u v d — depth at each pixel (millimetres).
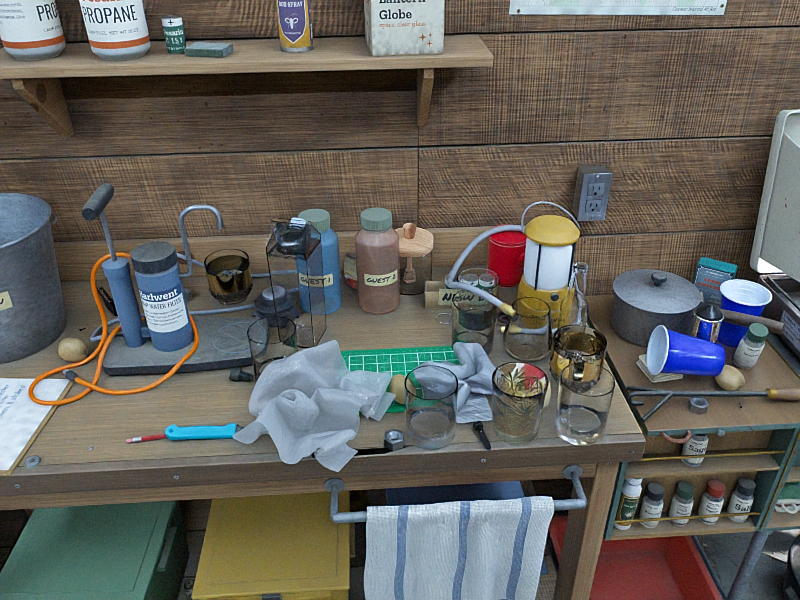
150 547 1457
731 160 1497
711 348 1262
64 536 1479
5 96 1324
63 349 1248
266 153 1418
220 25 1280
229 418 1144
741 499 1444
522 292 1332
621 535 1452
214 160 1418
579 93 1396
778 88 1418
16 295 1214
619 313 1412
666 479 1448
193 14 1267
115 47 1144
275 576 1393
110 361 1235
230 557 1432
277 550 1445
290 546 1453
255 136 1398
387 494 1574
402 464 1083
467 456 1083
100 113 1352
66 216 1463
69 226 1476
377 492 1883
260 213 1489
